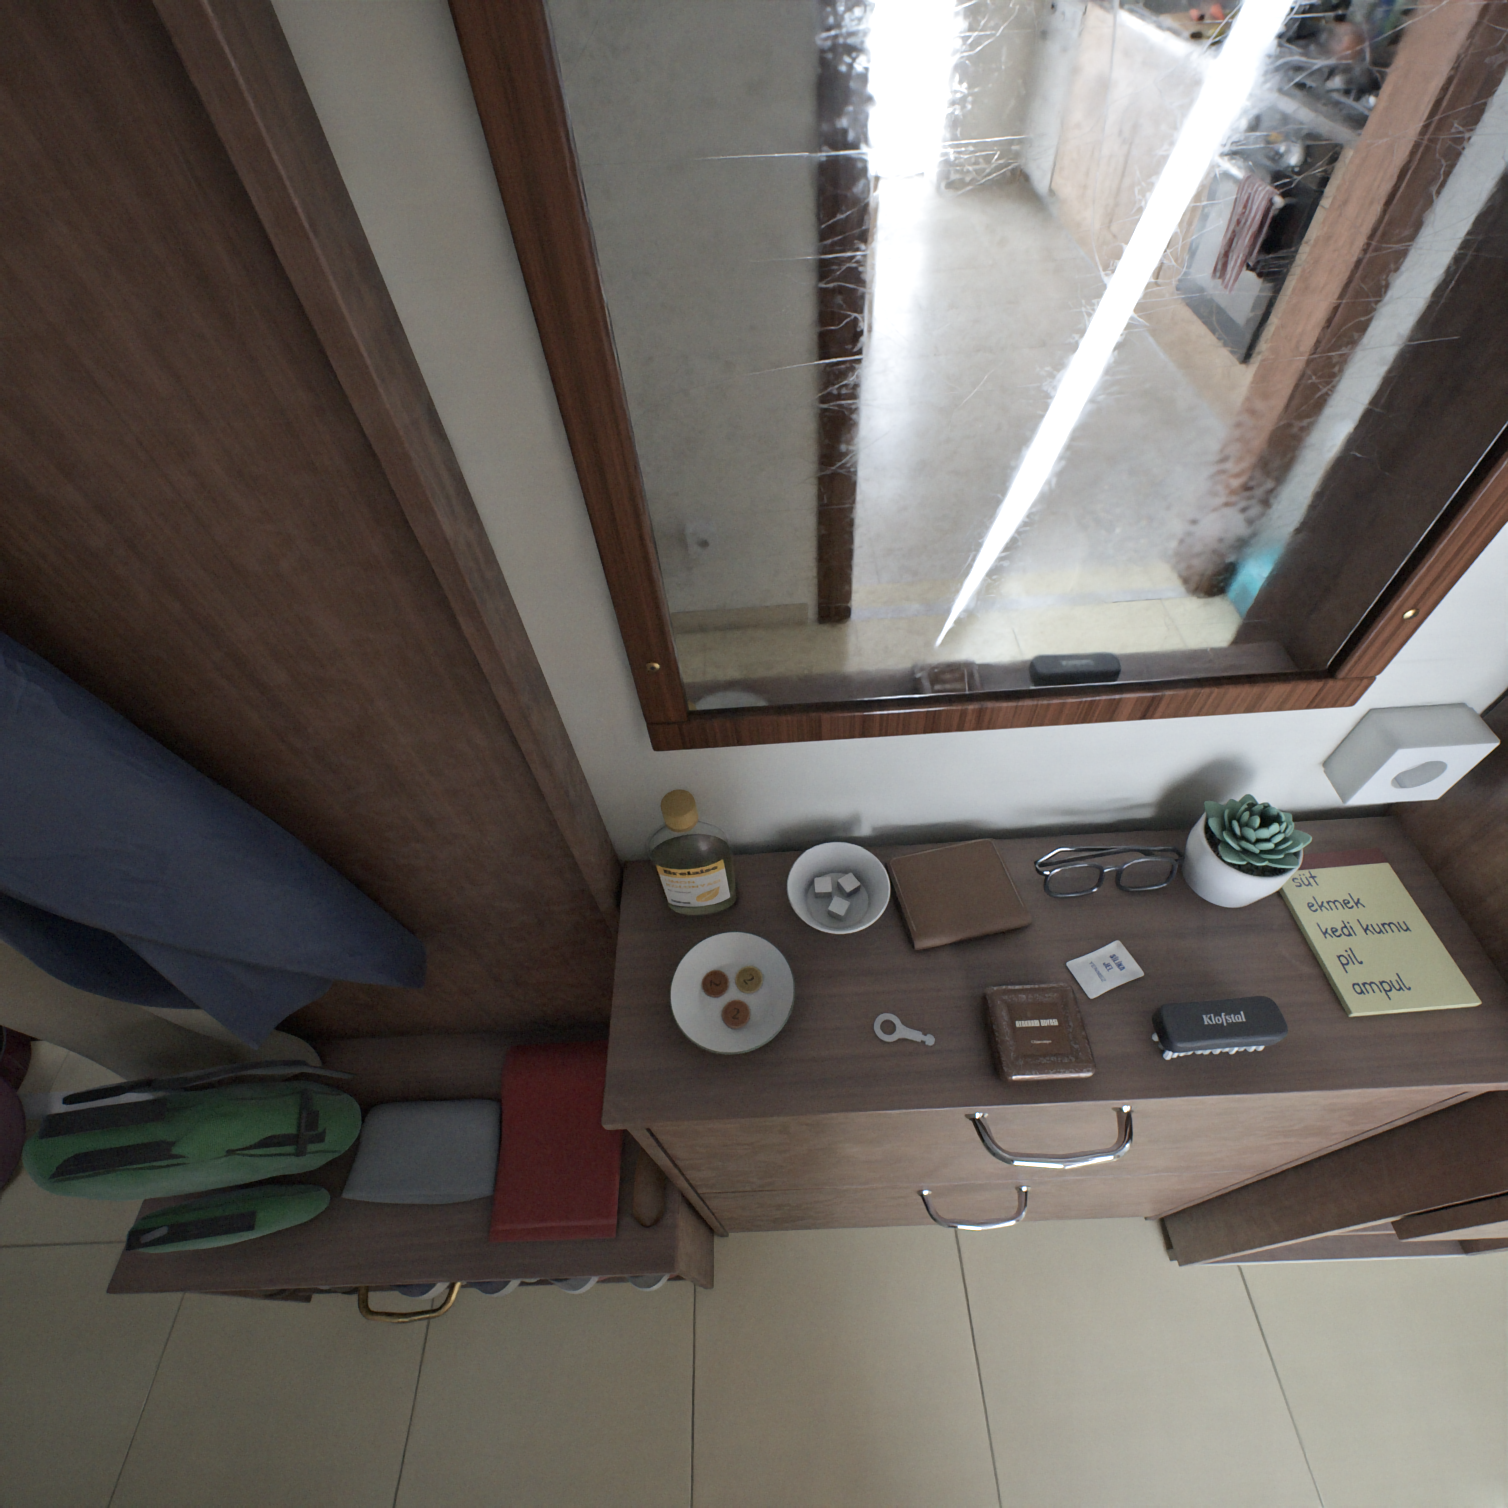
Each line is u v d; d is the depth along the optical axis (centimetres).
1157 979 65.8
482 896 79.7
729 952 68.6
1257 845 63.7
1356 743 65.2
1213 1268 125.5
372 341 33.7
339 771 62.3
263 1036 75.1
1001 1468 112.5
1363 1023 62.4
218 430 39.5
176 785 53.5
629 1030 66.3
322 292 31.1
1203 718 64.0
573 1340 125.5
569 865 75.2
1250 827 64.0
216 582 47.1
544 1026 111.4
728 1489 113.2
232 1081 107.8
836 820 74.9
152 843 53.0
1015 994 63.4
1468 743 60.7
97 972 67.8
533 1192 97.3
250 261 33.5
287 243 29.7
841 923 70.5
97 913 53.2
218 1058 104.4
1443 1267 123.5
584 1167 98.5
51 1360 128.8
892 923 70.7
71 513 43.0
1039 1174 91.8
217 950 60.5
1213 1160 87.5
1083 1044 60.6
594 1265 93.6
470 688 55.1
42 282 33.9
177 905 56.5
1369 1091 59.5
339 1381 124.3
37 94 28.9
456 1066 109.8
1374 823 73.6
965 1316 123.8
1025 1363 119.7
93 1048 89.8
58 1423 123.5
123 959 71.7
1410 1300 121.2
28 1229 141.6
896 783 70.3
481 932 86.4
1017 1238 129.9
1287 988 64.5
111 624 49.5
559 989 100.3
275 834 62.6
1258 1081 60.2
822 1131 70.8
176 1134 78.5
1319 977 64.9
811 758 67.0
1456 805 67.2
